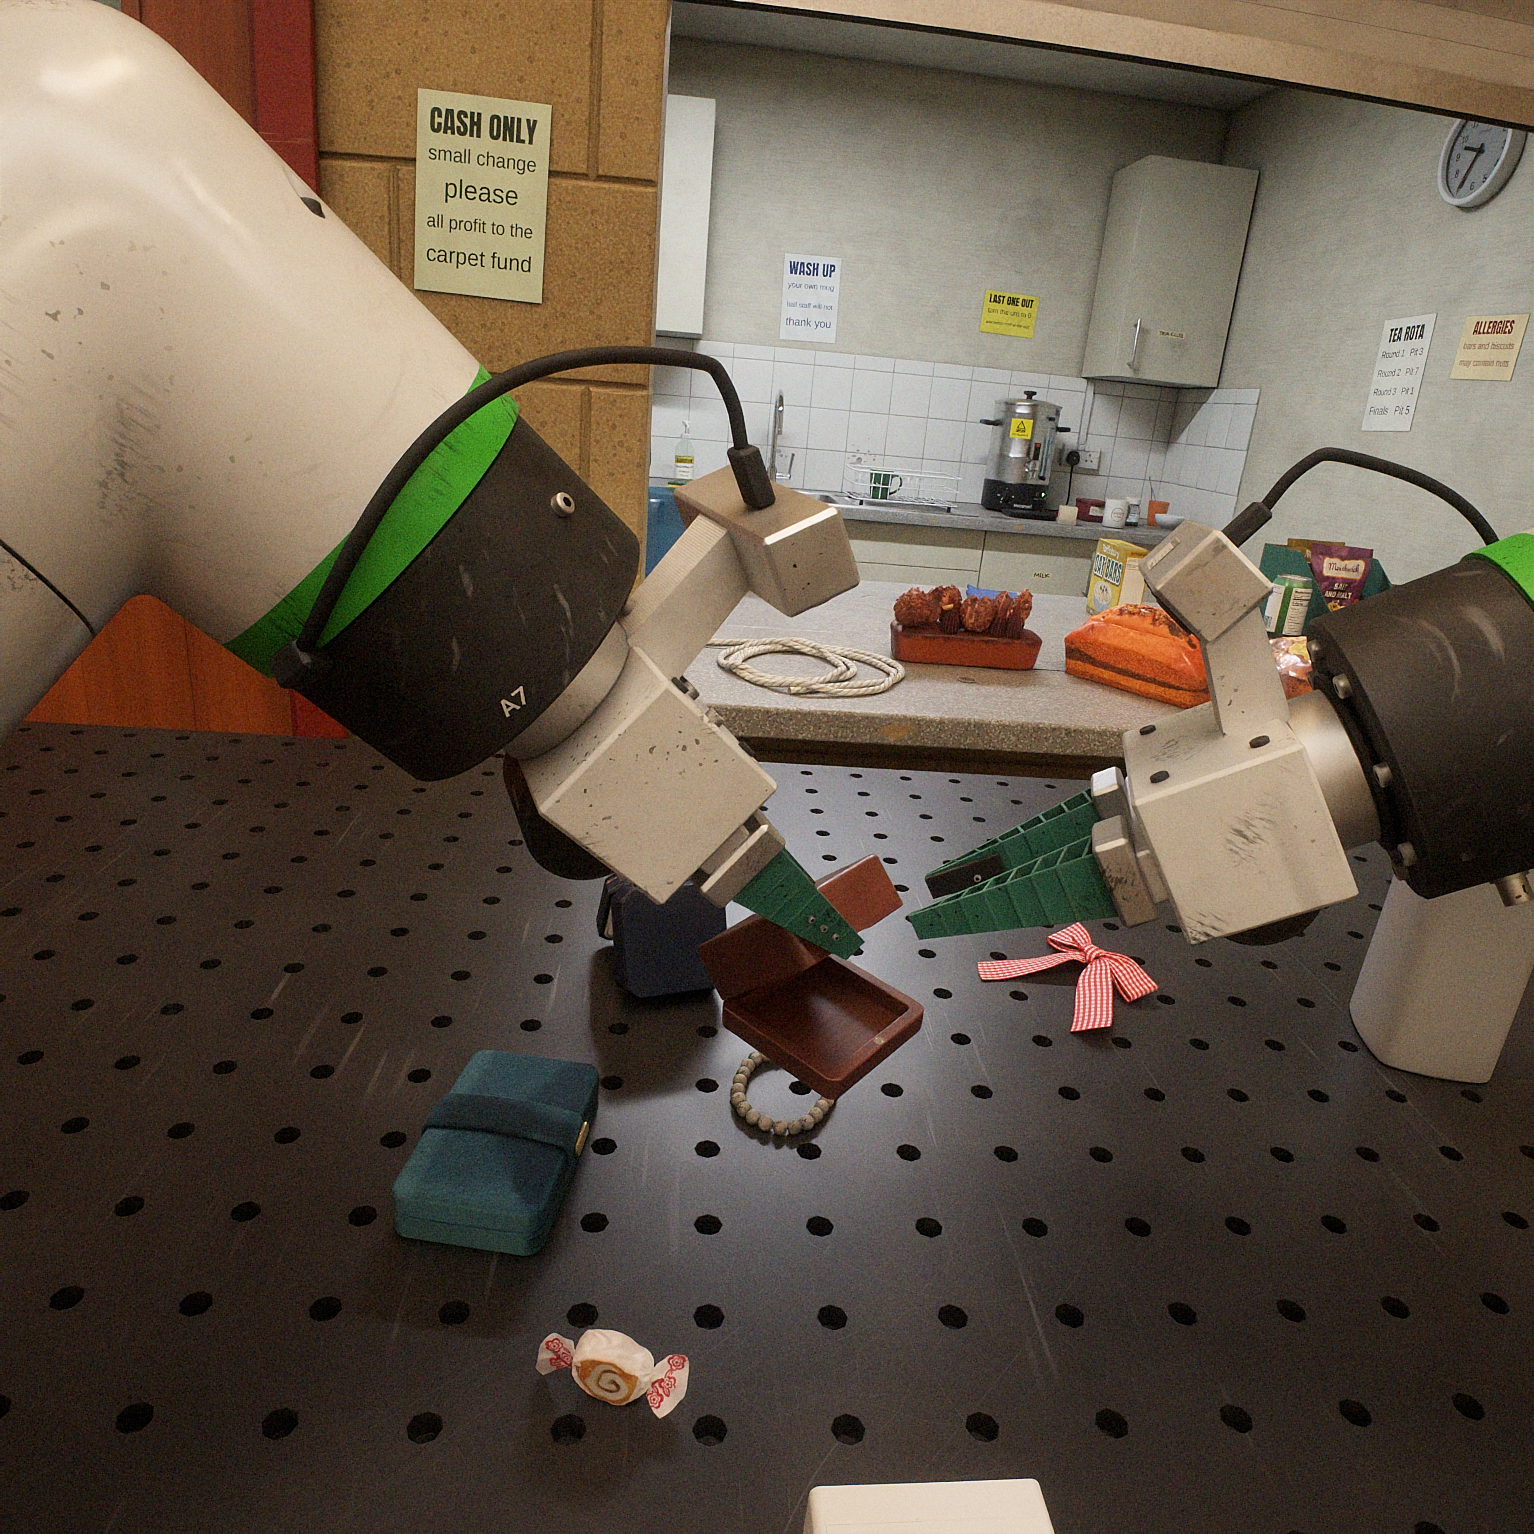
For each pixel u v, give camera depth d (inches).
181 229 7.85
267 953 24.73
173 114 7.93
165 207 7.77
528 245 45.05
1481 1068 23.45
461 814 33.81
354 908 27.20
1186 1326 16.49
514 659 10.15
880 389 150.04
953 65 133.55
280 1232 16.74
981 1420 14.81
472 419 9.69
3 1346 14.15
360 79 42.25
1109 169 141.75
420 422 9.22
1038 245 144.74
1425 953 23.04
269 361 8.35
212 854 29.37
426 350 9.47
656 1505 13.07
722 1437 14.41
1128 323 137.60
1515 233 88.72
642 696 11.15
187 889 27.31
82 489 7.83
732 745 11.67
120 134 7.59
